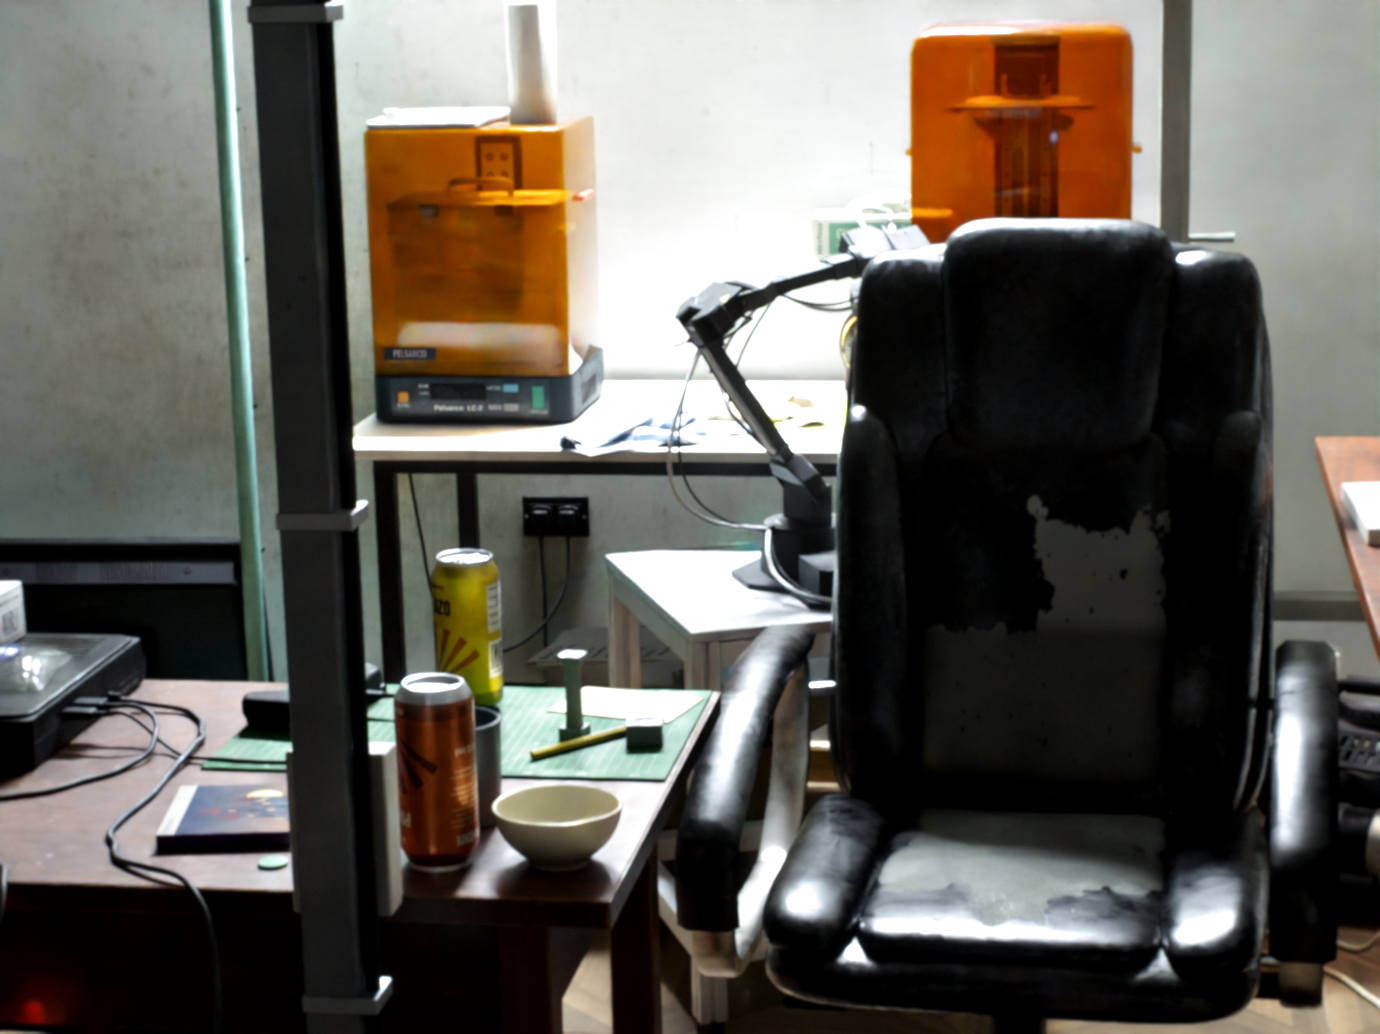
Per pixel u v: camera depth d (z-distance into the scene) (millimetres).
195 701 2871
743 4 4709
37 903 2349
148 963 2403
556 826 2299
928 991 2942
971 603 3375
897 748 3367
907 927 2979
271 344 1950
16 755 2648
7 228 5001
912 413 3442
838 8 4685
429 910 2294
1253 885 3012
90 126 4936
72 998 2421
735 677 3188
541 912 2279
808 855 3137
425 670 5055
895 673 3369
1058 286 3400
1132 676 3329
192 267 4962
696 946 2997
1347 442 3742
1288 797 2892
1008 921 2979
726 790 2995
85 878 2352
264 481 5026
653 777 2573
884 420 3444
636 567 4111
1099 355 3374
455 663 2763
